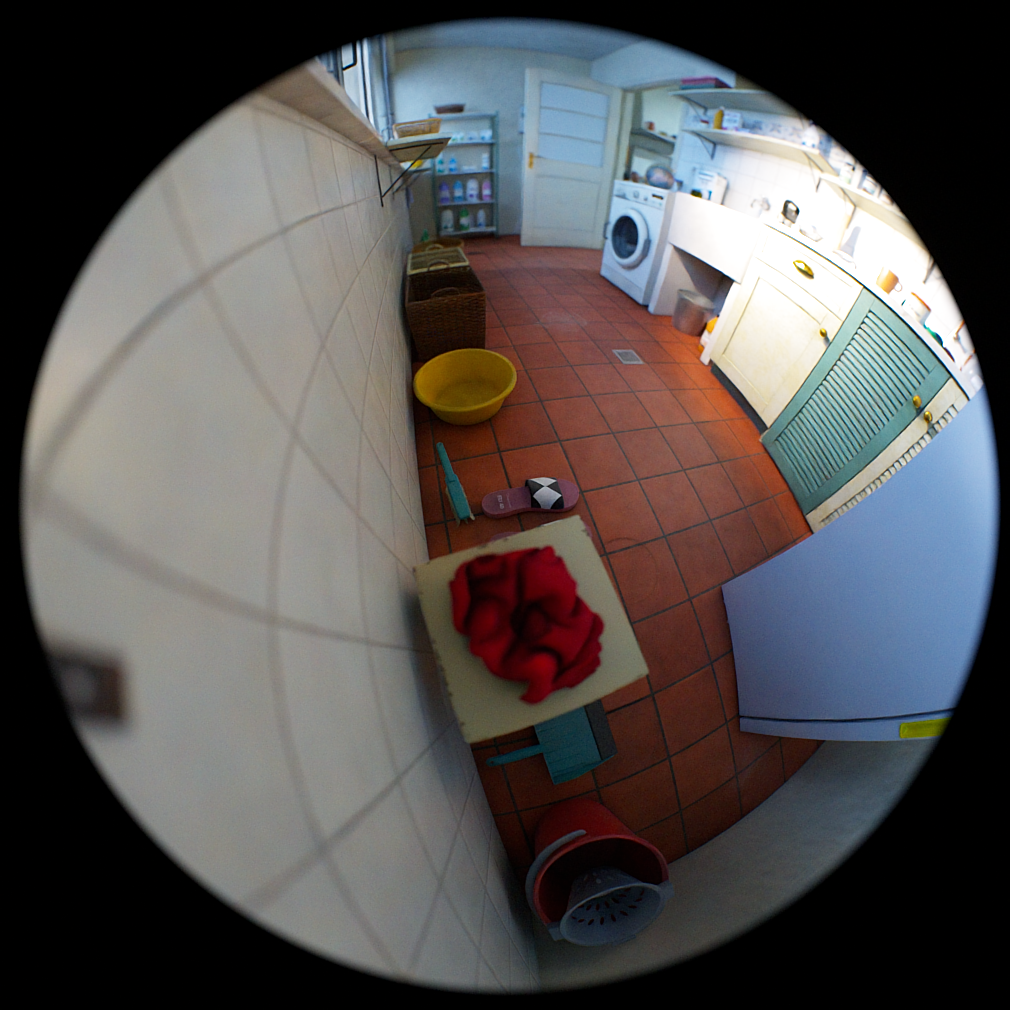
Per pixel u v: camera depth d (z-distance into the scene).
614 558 0.784
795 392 0.754
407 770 0.223
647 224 1.151
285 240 0.152
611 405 1.070
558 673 0.369
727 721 0.537
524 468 0.920
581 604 0.398
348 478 0.323
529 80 0.626
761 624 0.533
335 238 0.277
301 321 0.214
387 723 0.235
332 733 0.145
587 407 1.059
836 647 0.293
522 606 0.393
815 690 0.313
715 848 0.293
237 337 0.121
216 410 0.109
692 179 0.943
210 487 0.104
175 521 0.076
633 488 0.892
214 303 0.090
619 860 0.337
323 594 0.209
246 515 0.133
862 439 0.507
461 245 1.604
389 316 0.738
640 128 1.143
